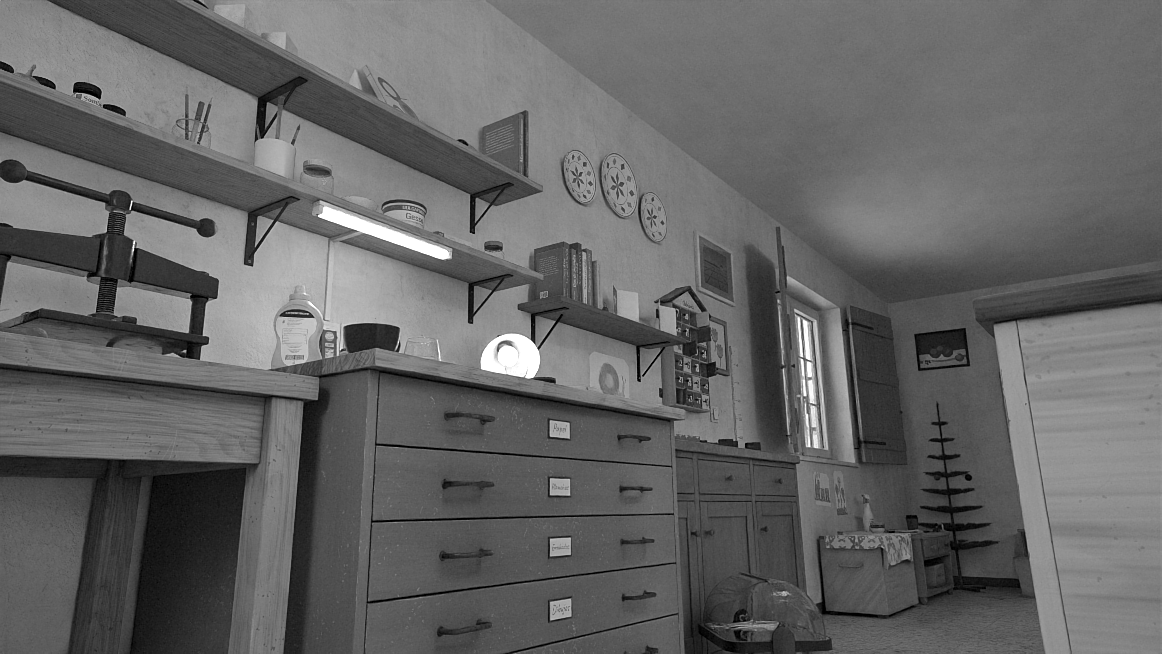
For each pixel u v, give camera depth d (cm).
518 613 154.9
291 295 159.9
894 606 469.4
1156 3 304.6
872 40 321.6
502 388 157.5
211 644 144.7
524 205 292.7
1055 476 62.6
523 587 157.2
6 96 143.5
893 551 475.2
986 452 664.1
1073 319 63.8
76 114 149.7
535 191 265.9
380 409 134.1
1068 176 458.7
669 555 205.7
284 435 129.6
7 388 101.3
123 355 110.2
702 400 374.5
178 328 178.8
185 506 158.7
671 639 200.3
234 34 178.4
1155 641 57.4
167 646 152.8
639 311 351.6
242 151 199.0
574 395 176.3
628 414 199.7
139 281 145.6
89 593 151.4
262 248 199.3
